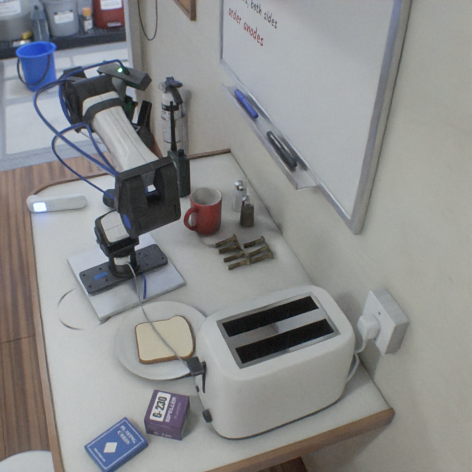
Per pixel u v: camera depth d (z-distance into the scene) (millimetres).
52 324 1106
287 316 951
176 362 1040
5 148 2957
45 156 2900
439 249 749
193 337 1087
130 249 1171
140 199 855
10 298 2115
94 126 921
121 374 1021
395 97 772
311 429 945
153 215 891
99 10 4068
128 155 862
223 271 1242
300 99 1054
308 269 1236
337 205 991
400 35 708
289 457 921
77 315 1128
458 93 641
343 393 1004
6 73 3720
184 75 1985
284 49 1072
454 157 677
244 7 1228
